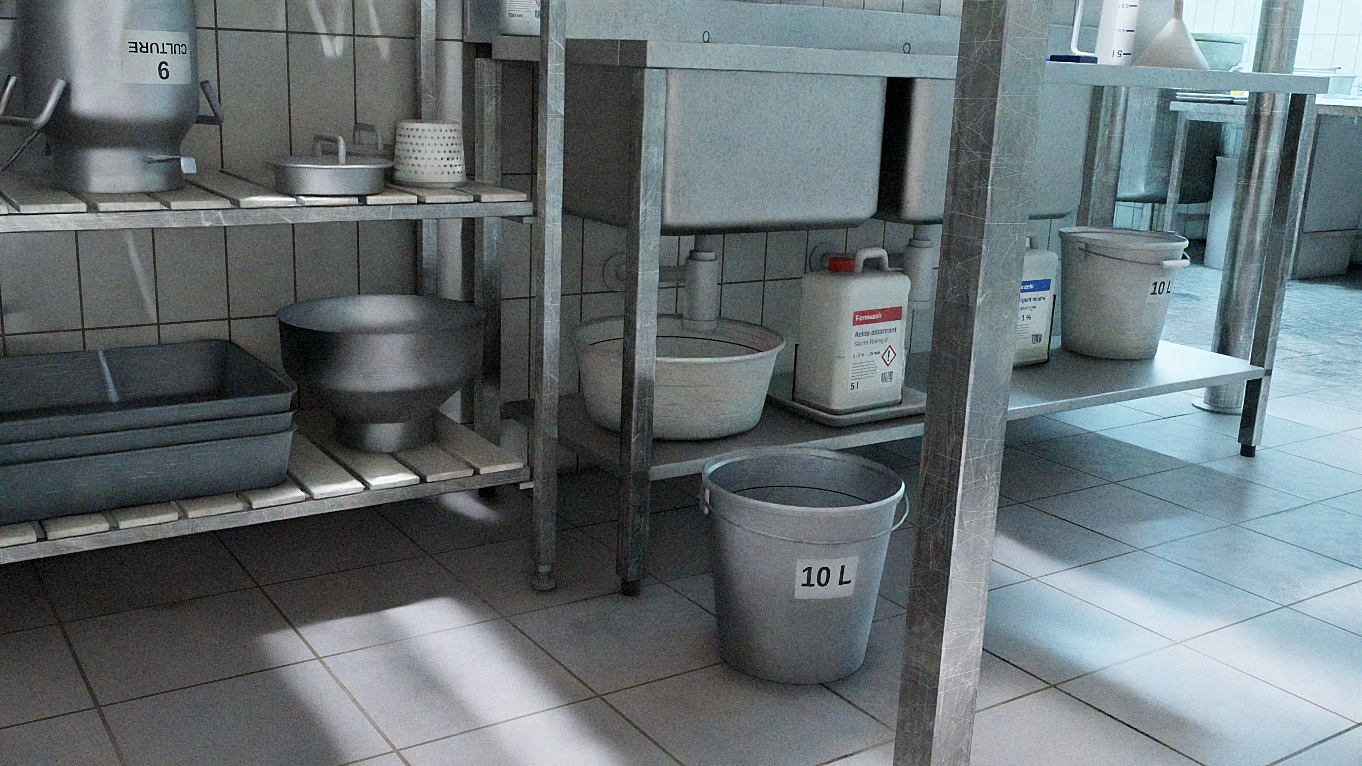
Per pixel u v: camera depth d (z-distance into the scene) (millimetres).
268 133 2267
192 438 1855
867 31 2935
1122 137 3781
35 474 1747
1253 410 3092
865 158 2296
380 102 2366
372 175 1898
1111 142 3768
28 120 1709
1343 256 6227
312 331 2020
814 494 2056
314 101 2299
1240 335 3486
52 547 1744
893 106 2398
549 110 1974
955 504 1081
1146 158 6444
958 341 1058
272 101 2258
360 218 1879
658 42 1915
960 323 1055
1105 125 3388
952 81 2371
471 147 2486
